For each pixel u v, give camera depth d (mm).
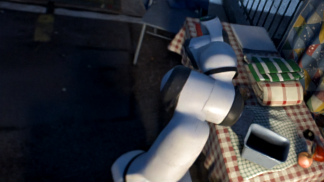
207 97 610
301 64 1728
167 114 1931
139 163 632
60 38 1944
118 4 2458
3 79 1582
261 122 1343
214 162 1218
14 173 1317
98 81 1855
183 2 2152
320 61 1602
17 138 1419
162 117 1896
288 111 1492
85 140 1565
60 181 1381
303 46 1769
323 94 1577
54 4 2127
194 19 1663
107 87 1856
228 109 641
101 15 2277
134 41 2252
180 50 1721
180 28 1761
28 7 1997
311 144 1401
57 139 1502
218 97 625
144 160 616
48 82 1692
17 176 1315
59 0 2156
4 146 1370
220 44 719
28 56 1745
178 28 1956
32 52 1776
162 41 2404
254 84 1463
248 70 1525
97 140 1596
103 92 1818
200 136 584
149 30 2422
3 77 1589
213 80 644
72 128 1576
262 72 1427
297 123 1460
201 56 701
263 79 1401
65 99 1670
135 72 2047
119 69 1997
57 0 2146
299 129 1435
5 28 1801
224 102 634
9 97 1533
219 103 626
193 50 807
